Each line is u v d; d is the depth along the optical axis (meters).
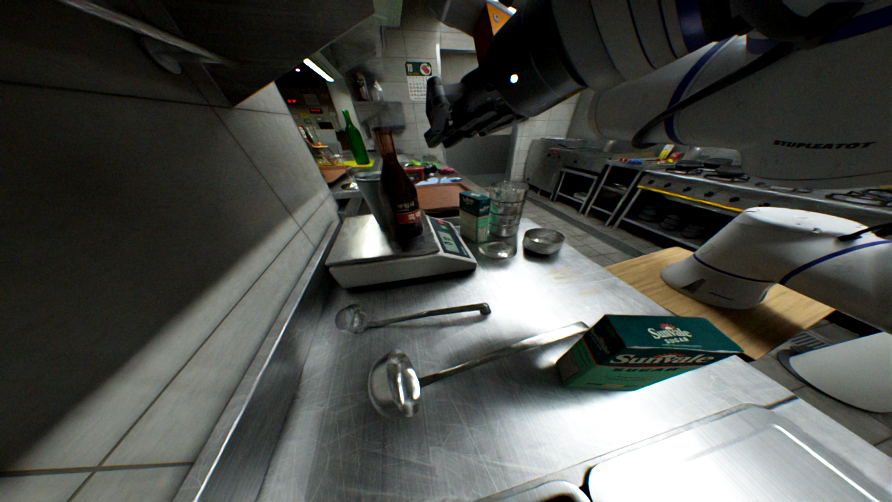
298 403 0.268
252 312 0.269
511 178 3.728
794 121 0.115
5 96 0.128
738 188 1.329
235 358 0.233
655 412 0.253
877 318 0.330
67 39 0.160
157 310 0.176
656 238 2.073
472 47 2.387
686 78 0.156
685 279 0.570
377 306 0.410
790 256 0.403
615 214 2.210
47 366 0.121
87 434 0.129
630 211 2.258
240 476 0.189
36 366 0.118
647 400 0.264
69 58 0.159
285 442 0.235
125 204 0.172
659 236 2.107
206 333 0.210
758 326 0.482
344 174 0.920
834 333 1.129
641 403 0.261
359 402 0.268
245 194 0.304
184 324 0.193
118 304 0.155
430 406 0.263
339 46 1.270
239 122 0.326
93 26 0.178
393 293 0.441
